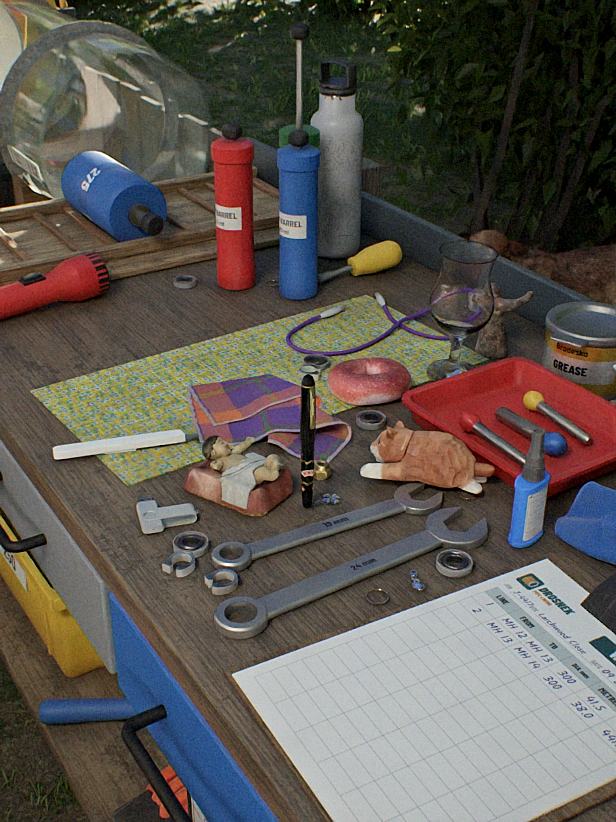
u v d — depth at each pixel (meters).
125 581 0.909
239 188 1.381
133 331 1.337
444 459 1.010
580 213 3.723
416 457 1.019
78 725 1.497
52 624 1.542
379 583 0.908
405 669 0.810
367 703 0.779
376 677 0.802
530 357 1.279
